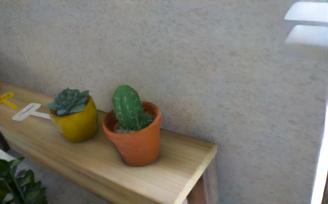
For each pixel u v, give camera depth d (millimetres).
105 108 607
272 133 400
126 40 464
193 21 375
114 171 438
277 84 356
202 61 402
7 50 729
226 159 482
